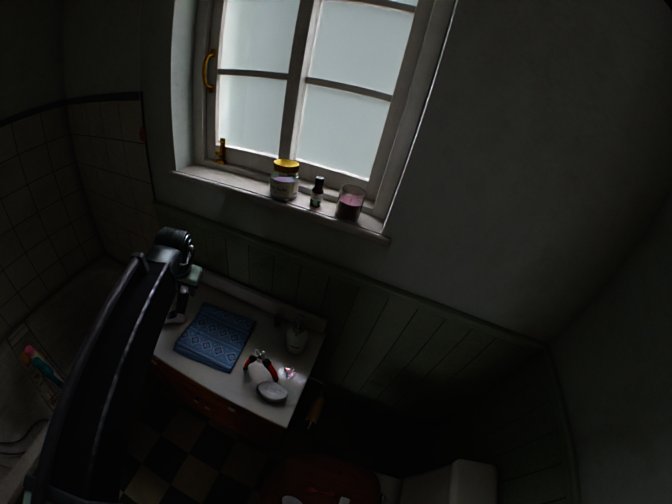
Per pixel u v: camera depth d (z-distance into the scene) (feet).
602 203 1.188
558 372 1.743
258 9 1.497
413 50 1.480
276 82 1.890
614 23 0.473
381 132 2.006
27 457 1.221
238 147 2.391
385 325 2.576
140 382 0.909
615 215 1.172
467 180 1.546
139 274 1.136
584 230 1.357
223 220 2.510
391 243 2.045
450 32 1.034
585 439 1.107
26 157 1.912
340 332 2.883
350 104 1.940
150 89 1.812
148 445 3.226
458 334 2.323
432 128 1.434
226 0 1.460
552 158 1.219
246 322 2.713
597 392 1.205
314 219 2.089
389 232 1.993
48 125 2.060
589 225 1.319
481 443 2.332
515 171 1.379
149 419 3.578
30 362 2.112
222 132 2.336
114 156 2.448
